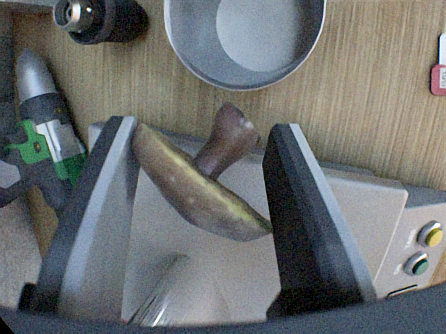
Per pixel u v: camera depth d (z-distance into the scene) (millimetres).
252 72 246
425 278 231
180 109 282
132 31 237
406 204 198
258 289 219
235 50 255
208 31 236
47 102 278
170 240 227
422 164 241
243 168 198
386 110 239
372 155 250
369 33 229
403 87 231
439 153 235
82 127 318
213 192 65
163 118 289
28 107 265
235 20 250
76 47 297
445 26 212
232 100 268
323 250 52
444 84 219
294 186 68
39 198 371
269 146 91
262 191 198
